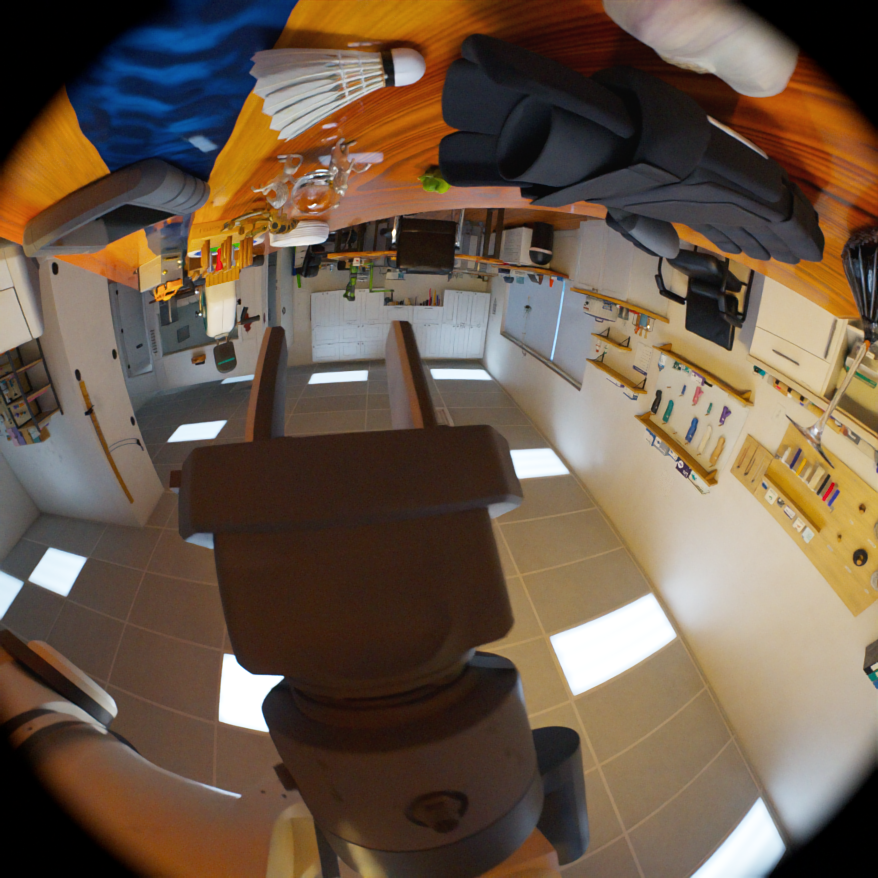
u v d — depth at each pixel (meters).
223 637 1.418
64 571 0.943
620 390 2.755
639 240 0.195
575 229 2.863
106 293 1.089
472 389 5.575
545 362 4.367
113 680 0.613
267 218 0.340
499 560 0.082
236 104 0.058
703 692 1.134
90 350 1.071
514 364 5.246
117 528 1.743
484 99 0.080
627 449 2.714
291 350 5.982
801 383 0.615
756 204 0.055
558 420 4.010
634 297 1.821
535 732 0.088
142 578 1.468
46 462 1.015
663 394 2.155
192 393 4.832
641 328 2.111
